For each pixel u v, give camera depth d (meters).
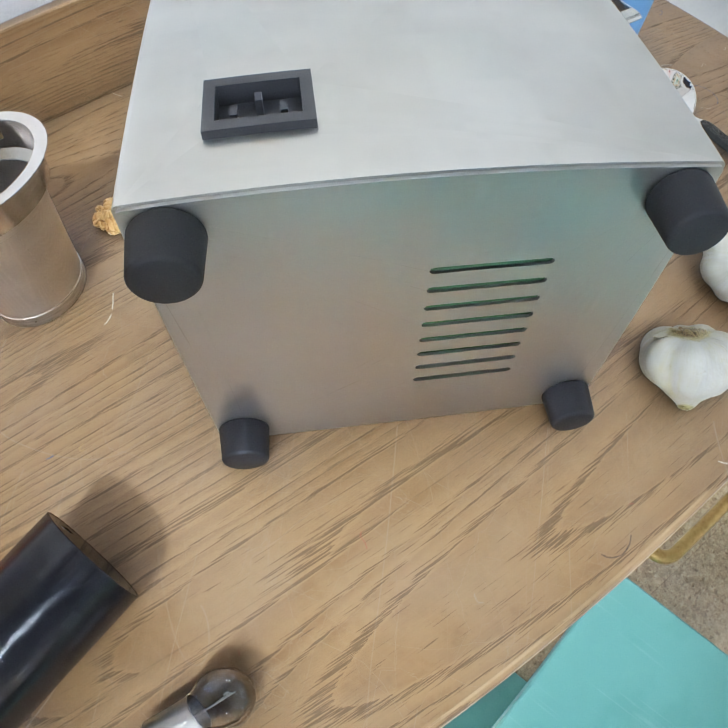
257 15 0.190
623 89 0.170
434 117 0.162
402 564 0.249
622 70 0.175
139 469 0.272
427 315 0.207
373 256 0.177
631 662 0.335
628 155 0.155
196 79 0.173
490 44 0.180
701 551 1.117
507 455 0.273
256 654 0.231
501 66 0.174
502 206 0.164
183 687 0.225
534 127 0.160
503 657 0.229
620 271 0.197
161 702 0.221
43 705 0.219
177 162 0.155
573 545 0.251
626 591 0.357
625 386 0.290
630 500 0.260
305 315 0.199
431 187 0.155
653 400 0.285
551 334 0.228
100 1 0.363
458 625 0.236
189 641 0.234
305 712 0.220
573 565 0.247
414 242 0.173
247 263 0.173
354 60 0.175
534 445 0.275
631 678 0.330
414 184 0.153
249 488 0.267
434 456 0.274
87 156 0.384
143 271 0.146
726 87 0.424
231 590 0.245
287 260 0.174
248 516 0.261
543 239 0.178
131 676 0.226
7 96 0.373
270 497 0.265
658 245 0.186
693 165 0.155
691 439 0.274
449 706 0.220
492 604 0.240
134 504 0.264
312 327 0.206
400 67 0.173
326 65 0.174
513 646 0.231
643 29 0.465
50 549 0.205
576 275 0.196
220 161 0.154
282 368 0.227
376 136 0.158
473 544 0.253
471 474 0.269
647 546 0.250
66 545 0.206
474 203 0.162
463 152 0.155
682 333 0.267
